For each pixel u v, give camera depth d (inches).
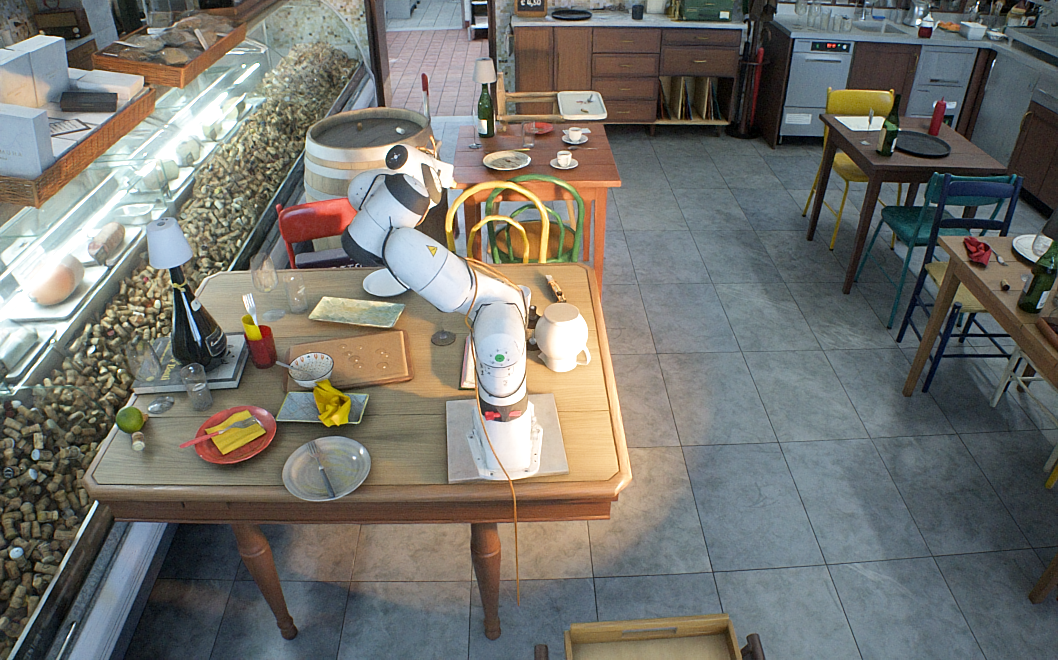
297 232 108.64
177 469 66.66
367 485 65.63
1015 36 185.90
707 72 205.12
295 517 68.84
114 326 93.85
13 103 87.71
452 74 275.32
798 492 103.69
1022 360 128.73
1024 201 187.10
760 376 125.46
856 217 176.25
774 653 82.84
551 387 76.74
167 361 78.44
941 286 108.23
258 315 87.84
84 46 200.77
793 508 101.18
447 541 97.12
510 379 63.50
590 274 95.23
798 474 106.50
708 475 106.71
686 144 214.36
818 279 151.83
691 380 124.64
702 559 94.41
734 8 210.91
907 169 128.32
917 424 114.93
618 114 212.15
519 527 99.12
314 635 85.00
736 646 48.84
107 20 215.50
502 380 63.30
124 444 69.27
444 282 57.62
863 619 86.11
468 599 89.64
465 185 119.13
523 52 200.43
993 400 117.42
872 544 95.53
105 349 90.59
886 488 103.76
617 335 135.35
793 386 123.19
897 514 99.67
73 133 89.33
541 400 74.22
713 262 157.25
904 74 199.57
